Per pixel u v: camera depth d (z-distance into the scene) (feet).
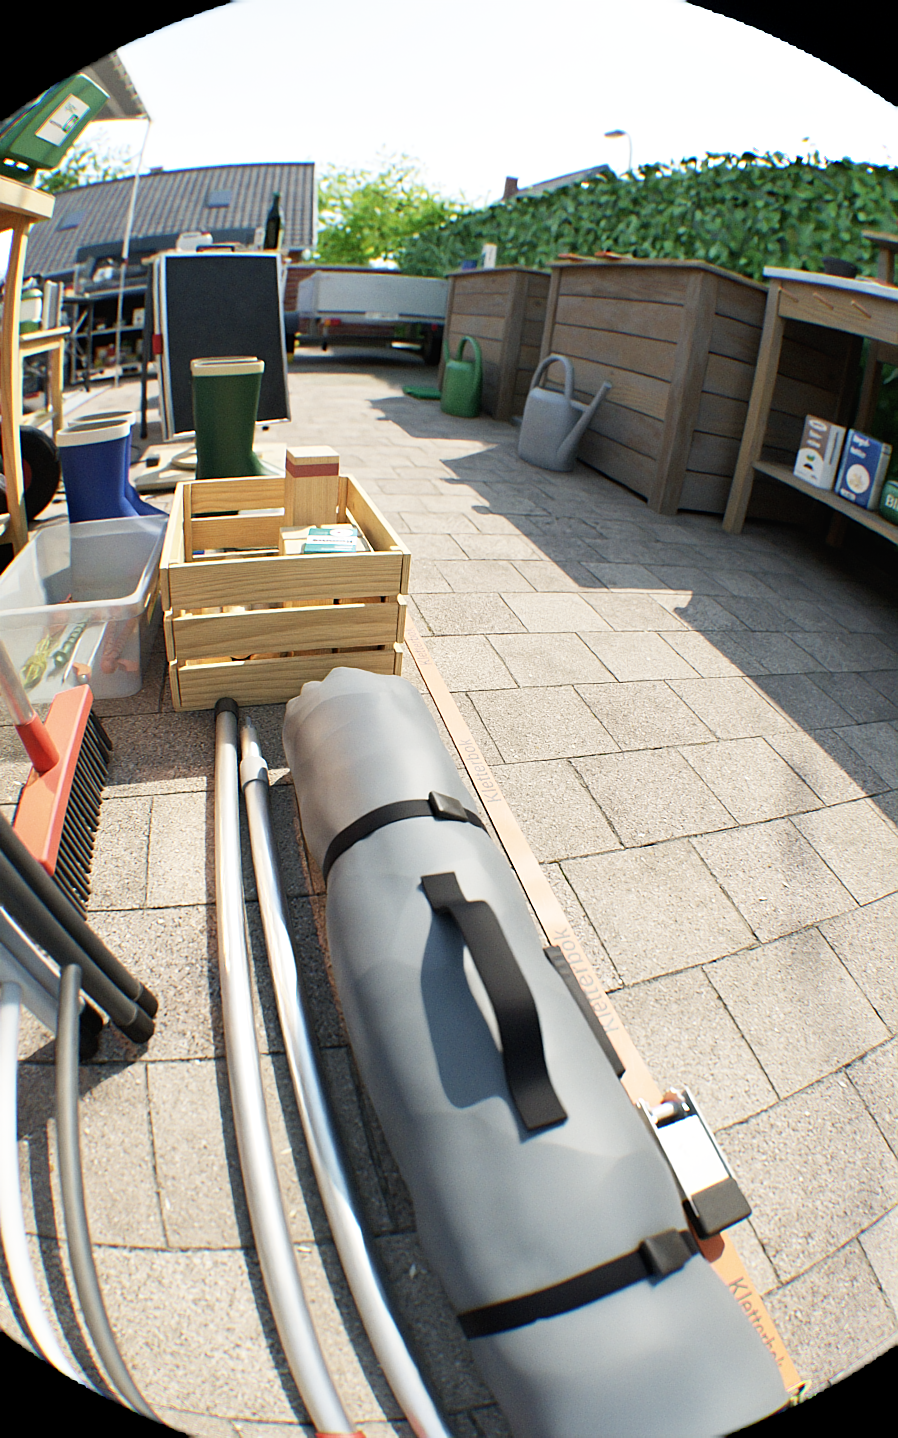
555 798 2.519
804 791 2.718
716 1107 1.494
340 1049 1.577
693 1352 0.642
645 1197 0.961
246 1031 1.488
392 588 2.691
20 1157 1.089
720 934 2.020
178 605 2.423
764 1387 0.515
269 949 1.725
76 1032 1.122
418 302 15.584
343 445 7.276
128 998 1.476
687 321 5.233
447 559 4.434
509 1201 0.957
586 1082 1.164
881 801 2.715
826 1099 1.489
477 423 9.520
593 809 2.489
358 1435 0.618
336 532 2.916
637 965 1.901
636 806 2.525
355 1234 1.091
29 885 1.193
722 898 2.156
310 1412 0.671
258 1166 1.192
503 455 7.611
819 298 4.082
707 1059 1.625
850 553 6.564
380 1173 1.306
